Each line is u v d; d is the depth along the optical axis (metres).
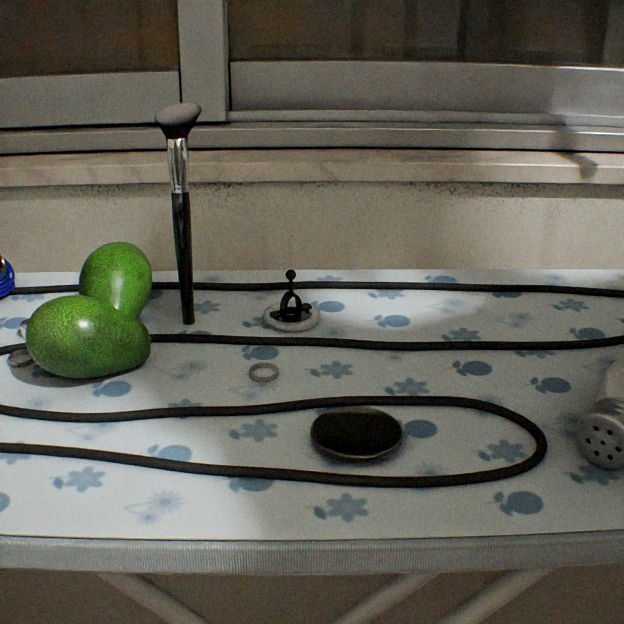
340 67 0.781
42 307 0.546
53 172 0.723
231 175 0.728
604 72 0.784
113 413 0.524
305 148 0.833
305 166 0.726
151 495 0.461
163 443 0.505
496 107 0.800
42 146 0.754
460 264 0.784
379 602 0.736
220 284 0.698
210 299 0.684
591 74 0.785
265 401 0.548
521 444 0.504
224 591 0.976
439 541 0.433
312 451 0.499
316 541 0.432
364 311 0.665
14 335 0.628
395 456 0.495
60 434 0.512
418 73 0.784
